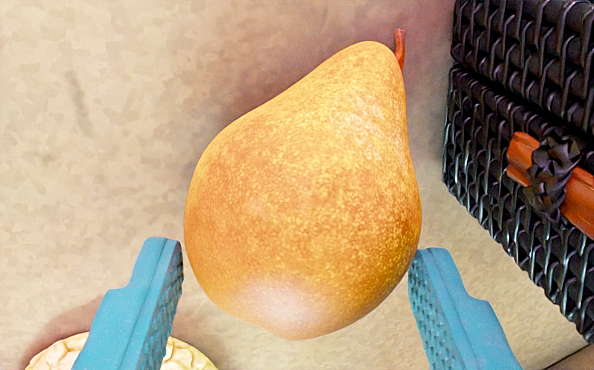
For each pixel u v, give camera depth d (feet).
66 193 0.540
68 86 0.483
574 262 0.383
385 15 0.530
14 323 0.611
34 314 0.611
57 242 0.568
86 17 0.454
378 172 0.396
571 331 0.961
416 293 0.473
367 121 0.421
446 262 0.455
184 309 0.669
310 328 0.416
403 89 0.475
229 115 0.545
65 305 0.617
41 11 0.440
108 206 0.562
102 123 0.512
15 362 0.644
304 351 0.773
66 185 0.536
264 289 0.388
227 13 0.489
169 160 0.554
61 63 0.469
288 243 0.373
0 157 0.499
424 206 0.682
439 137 0.630
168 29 0.481
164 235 0.601
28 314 0.609
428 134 0.623
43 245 0.565
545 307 0.888
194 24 0.486
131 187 0.558
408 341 0.827
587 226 0.339
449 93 0.552
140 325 0.355
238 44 0.508
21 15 0.437
